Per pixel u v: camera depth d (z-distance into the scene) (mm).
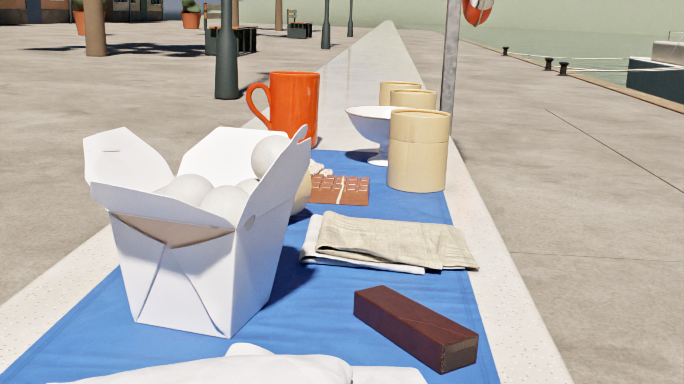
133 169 515
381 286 525
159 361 440
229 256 446
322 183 850
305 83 1111
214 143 562
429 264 606
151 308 483
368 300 499
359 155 1115
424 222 764
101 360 437
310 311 524
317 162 1050
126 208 452
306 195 733
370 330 496
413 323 461
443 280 597
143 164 529
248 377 358
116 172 494
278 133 552
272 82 1123
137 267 472
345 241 659
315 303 539
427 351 445
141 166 525
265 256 501
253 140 555
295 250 657
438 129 874
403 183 893
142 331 479
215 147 560
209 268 454
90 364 432
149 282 473
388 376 411
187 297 471
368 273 606
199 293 463
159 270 470
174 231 456
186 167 557
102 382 385
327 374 367
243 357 379
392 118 893
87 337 467
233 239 441
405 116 872
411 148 878
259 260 491
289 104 1115
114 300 528
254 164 495
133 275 476
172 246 460
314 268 613
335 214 735
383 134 1004
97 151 487
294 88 1108
